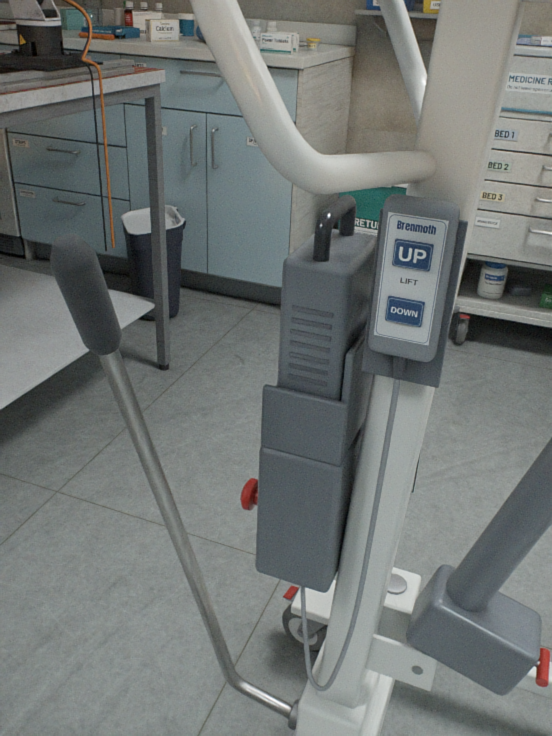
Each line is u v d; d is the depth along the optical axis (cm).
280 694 123.6
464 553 156.3
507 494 175.3
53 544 153.6
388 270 55.4
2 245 303.7
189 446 187.7
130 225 245.2
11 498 166.4
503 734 118.6
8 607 137.9
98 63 157.6
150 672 126.4
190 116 243.6
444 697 124.4
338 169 44.5
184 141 248.6
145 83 176.0
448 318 57.7
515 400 215.8
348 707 88.8
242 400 209.3
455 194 55.8
